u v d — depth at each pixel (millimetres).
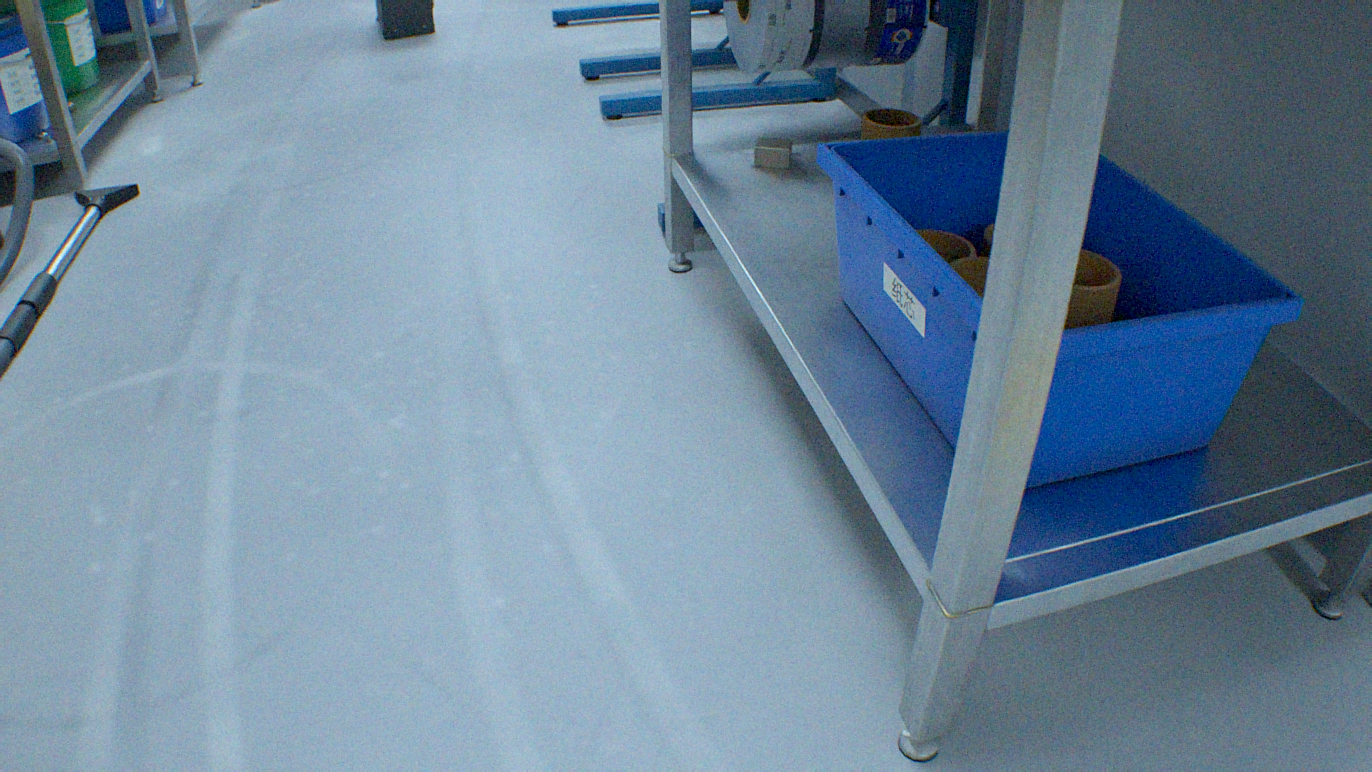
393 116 2206
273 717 829
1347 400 901
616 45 2658
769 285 1071
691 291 1468
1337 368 911
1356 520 825
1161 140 1150
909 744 790
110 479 1113
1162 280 872
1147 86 1155
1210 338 713
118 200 1843
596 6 2877
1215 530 727
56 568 980
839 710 837
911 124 1383
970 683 855
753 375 1279
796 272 1096
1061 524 743
